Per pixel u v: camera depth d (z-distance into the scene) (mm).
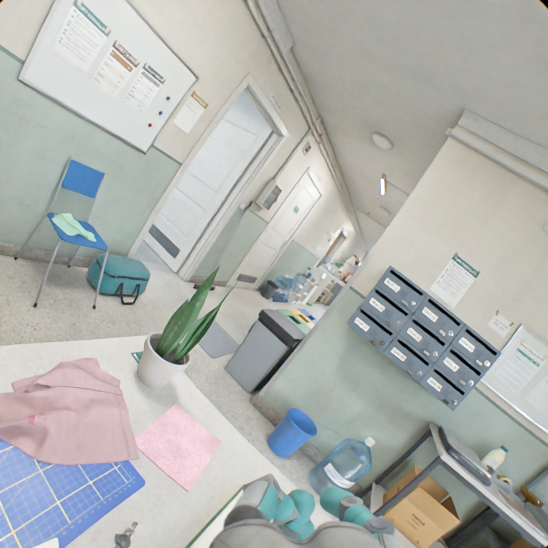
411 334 1566
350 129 3264
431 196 1818
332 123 3437
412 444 1713
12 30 1042
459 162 1749
